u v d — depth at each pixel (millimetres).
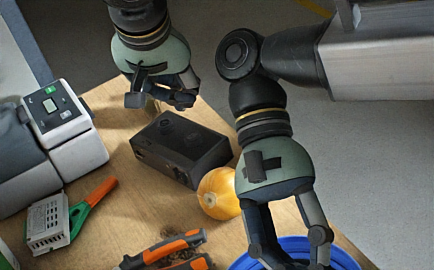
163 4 595
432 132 2138
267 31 2927
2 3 1114
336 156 2162
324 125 2305
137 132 1034
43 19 3655
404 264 1757
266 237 626
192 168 862
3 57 1509
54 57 3249
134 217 879
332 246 717
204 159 875
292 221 802
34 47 1185
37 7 3815
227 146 904
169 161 885
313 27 600
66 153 933
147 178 937
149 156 926
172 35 650
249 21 3042
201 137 901
